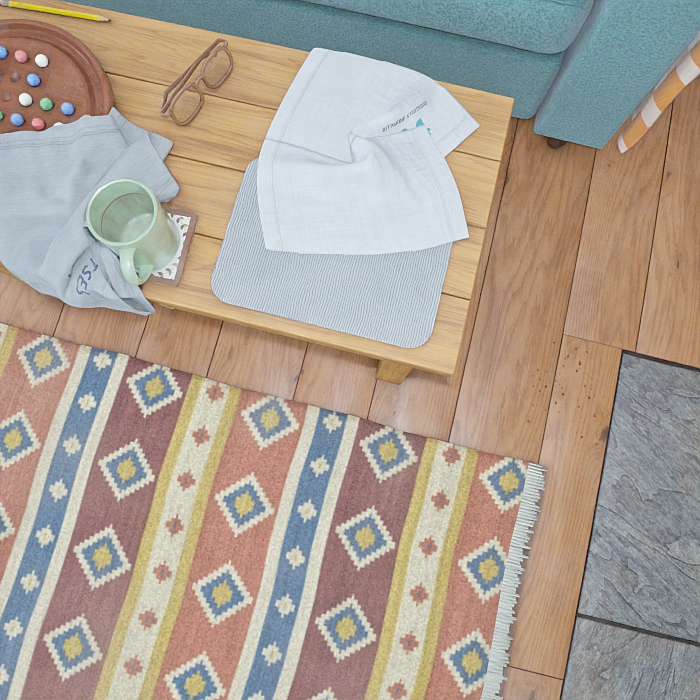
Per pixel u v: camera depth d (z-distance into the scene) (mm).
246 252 697
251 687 999
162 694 996
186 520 1052
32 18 764
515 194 1175
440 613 1021
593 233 1160
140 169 700
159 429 1082
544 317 1127
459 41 913
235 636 1015
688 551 1045
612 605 1028
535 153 1192
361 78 742
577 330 1123
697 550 1046
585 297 1135
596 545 1048
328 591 1026
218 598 1027
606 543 1048
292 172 699
